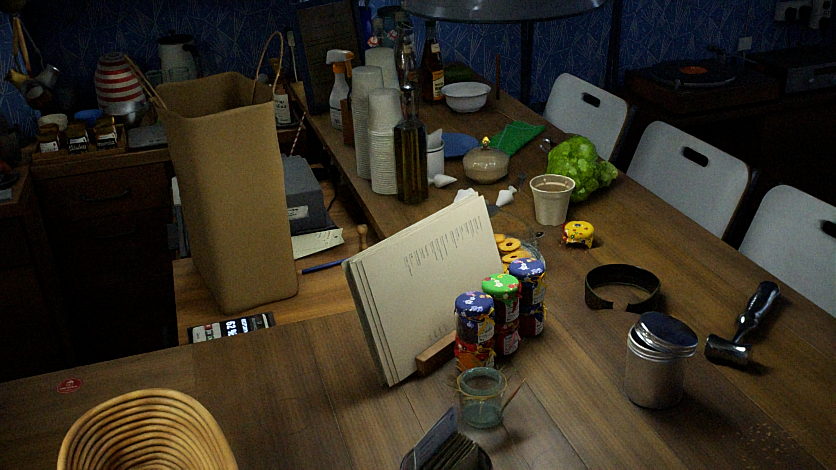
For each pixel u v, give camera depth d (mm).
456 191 1851
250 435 1131
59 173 2318
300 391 1215
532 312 1291
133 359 1309
